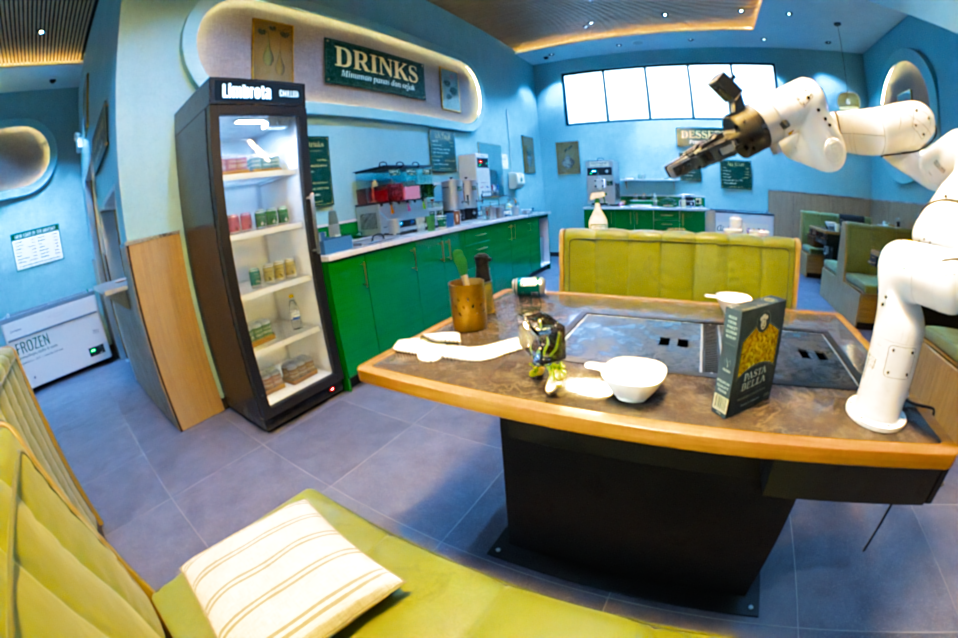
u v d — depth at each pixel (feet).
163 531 3.608
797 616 2.166
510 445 3.397
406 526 4.235
